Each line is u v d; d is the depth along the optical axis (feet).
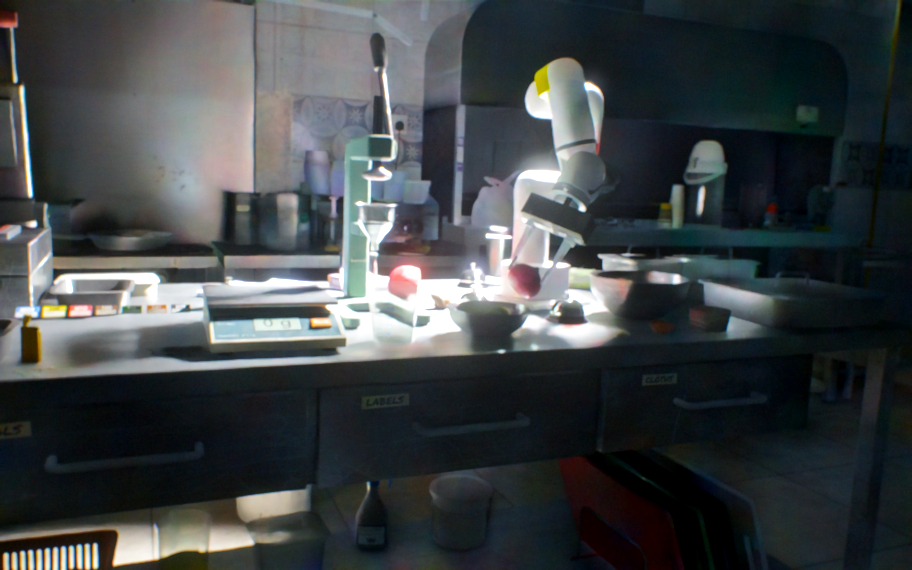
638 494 5.128
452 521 6.160
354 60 11.272
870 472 5.324
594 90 5.303
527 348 4.019
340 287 5.778
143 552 7.360
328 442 3.627
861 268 13.489
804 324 4.965
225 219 10.996
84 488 3.229
